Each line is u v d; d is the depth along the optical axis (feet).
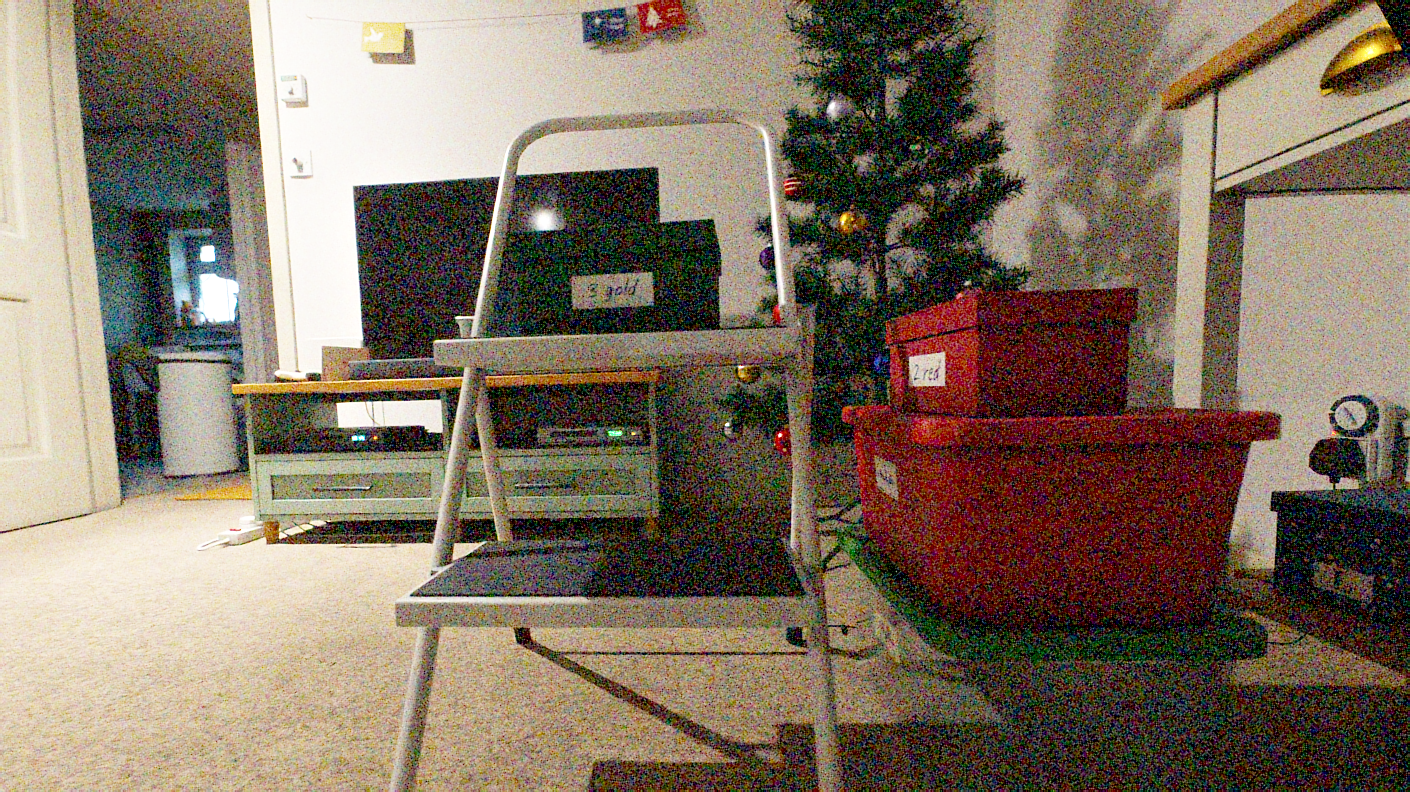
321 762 2.087
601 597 1.607
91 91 9.863
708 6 6.086
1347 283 2.711
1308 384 2.905
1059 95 4.887
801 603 1.544
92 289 7.206
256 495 5.244
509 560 1.957
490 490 2.724
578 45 6.204
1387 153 1.705
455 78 6.316
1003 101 5.802
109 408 7.371
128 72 9.342
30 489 6.354
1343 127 1.633
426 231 5.751
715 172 6.215
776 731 2.202
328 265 6.574
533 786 1.929
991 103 5.979
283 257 6.544
